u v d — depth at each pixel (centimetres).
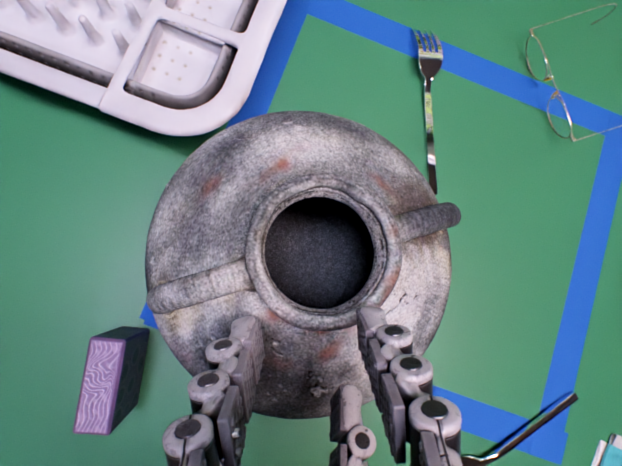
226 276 21.6
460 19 43.8
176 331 26.0
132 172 36.8
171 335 26.4
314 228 37.8
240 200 24.4
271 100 39.5
